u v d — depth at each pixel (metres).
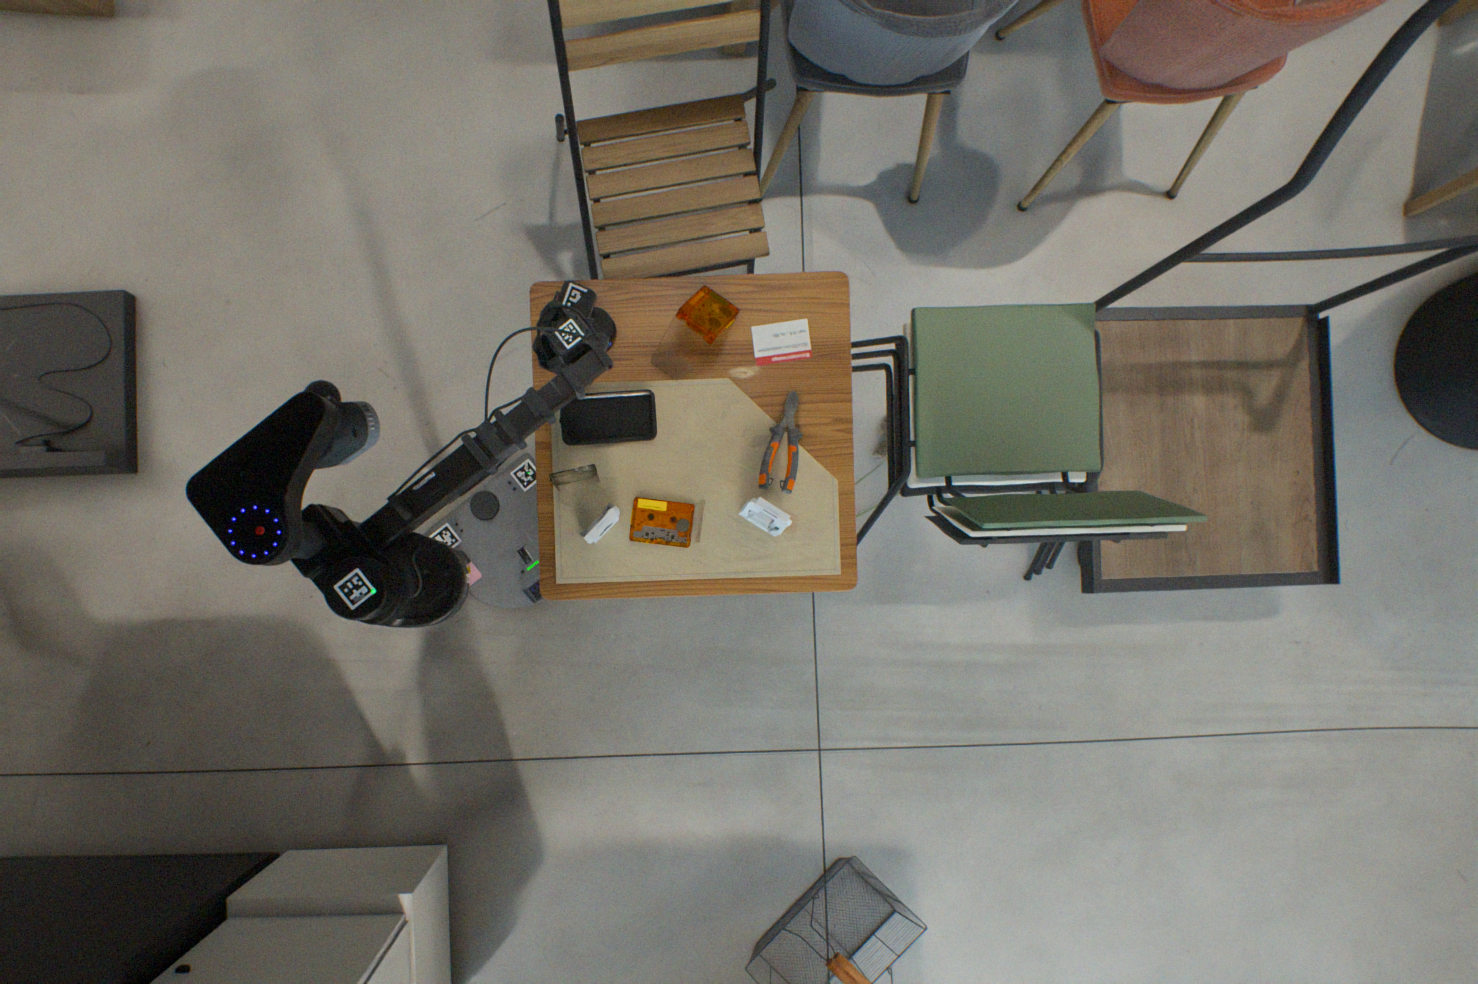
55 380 2.397
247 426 2.459
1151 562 2.308
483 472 1.293
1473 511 2.484
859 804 2.458
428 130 2.476
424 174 2.474
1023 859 2.459
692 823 2.453
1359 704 2.474
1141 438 2.312
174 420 2.458
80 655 2.446
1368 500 2.482
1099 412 1.915
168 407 2.458
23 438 2.355
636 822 2.452
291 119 2.473
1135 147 2.492
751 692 2.460
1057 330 1.892
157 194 2.467
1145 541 2.308
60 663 2.445
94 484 2.453
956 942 2.454
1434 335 2.421
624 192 2.025
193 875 2.190
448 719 2.452
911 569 2.469
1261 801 2.467
